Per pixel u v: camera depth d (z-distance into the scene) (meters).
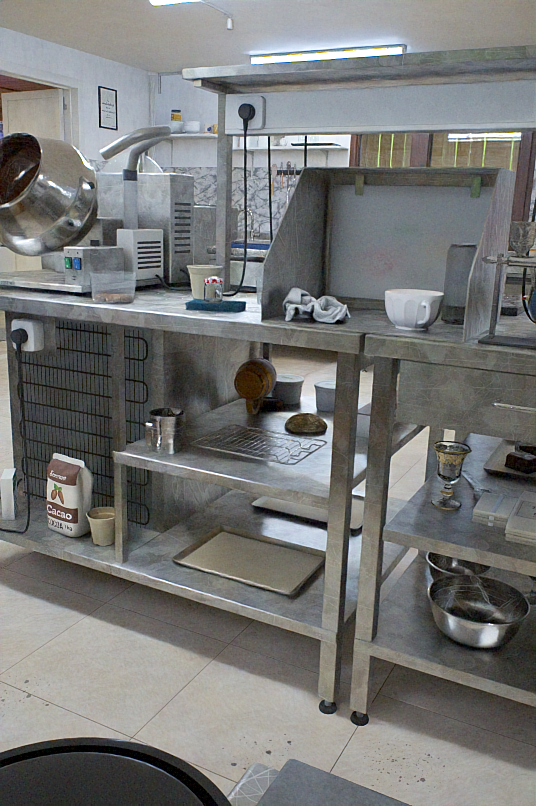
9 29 5.122
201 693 1.767
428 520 1.595
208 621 2.078
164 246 2.184
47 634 1.989
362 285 1.796
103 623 2.051
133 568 1.906
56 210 1.915
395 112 1.731
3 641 1.950
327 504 1.600
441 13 4.360
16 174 2.134
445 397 1.406
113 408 1.827
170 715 1.686
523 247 1.344
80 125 5.861
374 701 1.759
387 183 1.728
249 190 6.394
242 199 6.444
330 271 1.828
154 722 1.661
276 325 1.534
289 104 1.847
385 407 1.479
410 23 4.607
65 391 2.221
